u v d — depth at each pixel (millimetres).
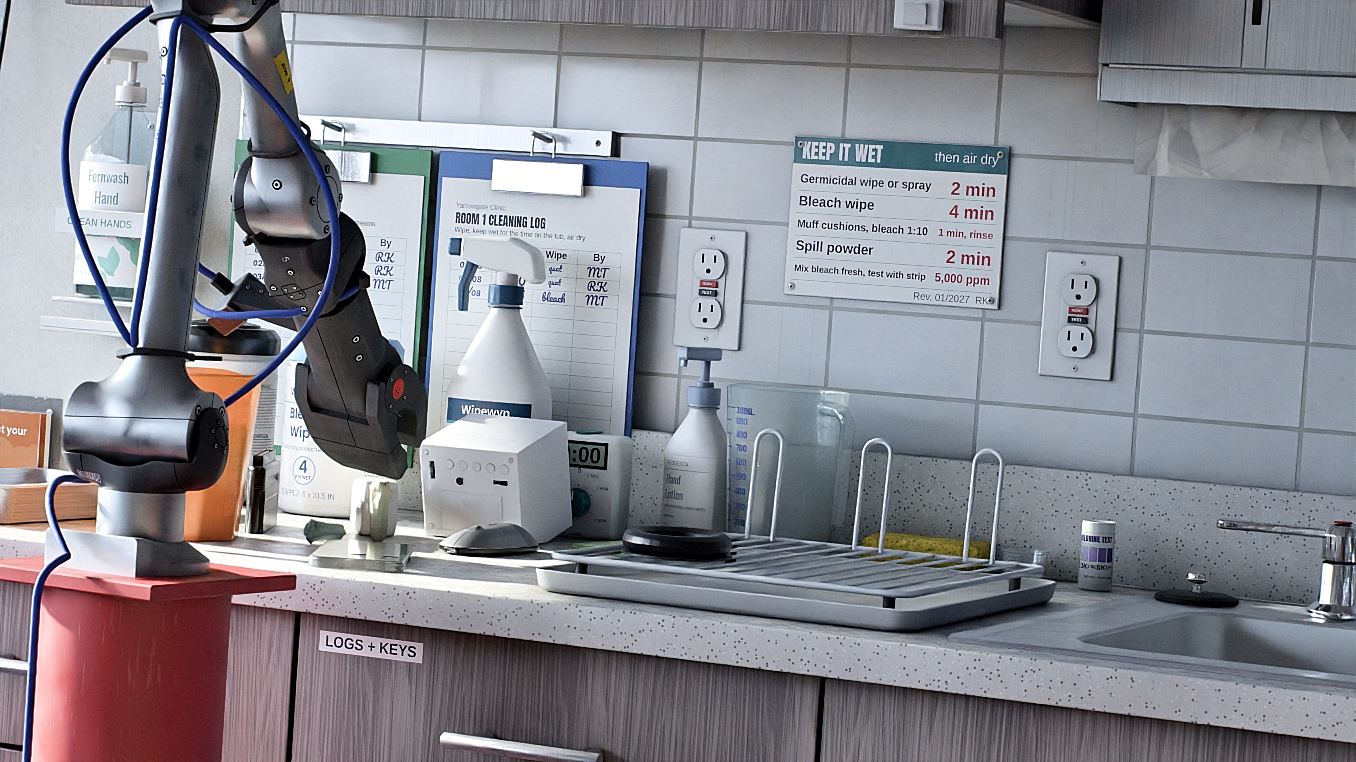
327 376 2833
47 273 3569
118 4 3135
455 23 3357
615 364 3258
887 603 2574
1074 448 3087
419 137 3363
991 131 3119
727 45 3231
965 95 3129
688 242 3247
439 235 3339
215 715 2524
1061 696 2429
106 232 3434
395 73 3386
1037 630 2607
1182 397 3044
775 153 3211
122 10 3526
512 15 2960
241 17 2579
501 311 3227
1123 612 2793
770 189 3214
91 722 2477
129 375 2520
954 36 2787
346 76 3410
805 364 3200
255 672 2756
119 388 2519
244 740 2761
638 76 3272
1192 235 3038
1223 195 3026
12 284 3588
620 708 2615
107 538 2485
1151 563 3037
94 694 2476
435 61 3367
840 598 2736
